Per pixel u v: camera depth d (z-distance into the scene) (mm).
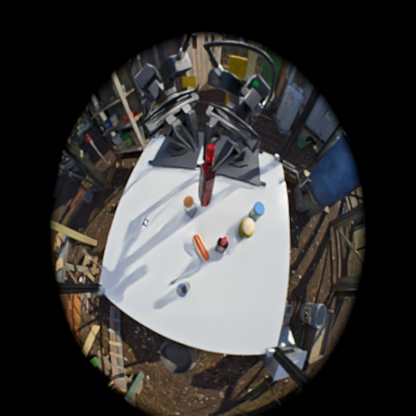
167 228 591
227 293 509
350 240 1407
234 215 610
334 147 606
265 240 575
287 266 535
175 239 576
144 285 511
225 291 511
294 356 547
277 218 609
